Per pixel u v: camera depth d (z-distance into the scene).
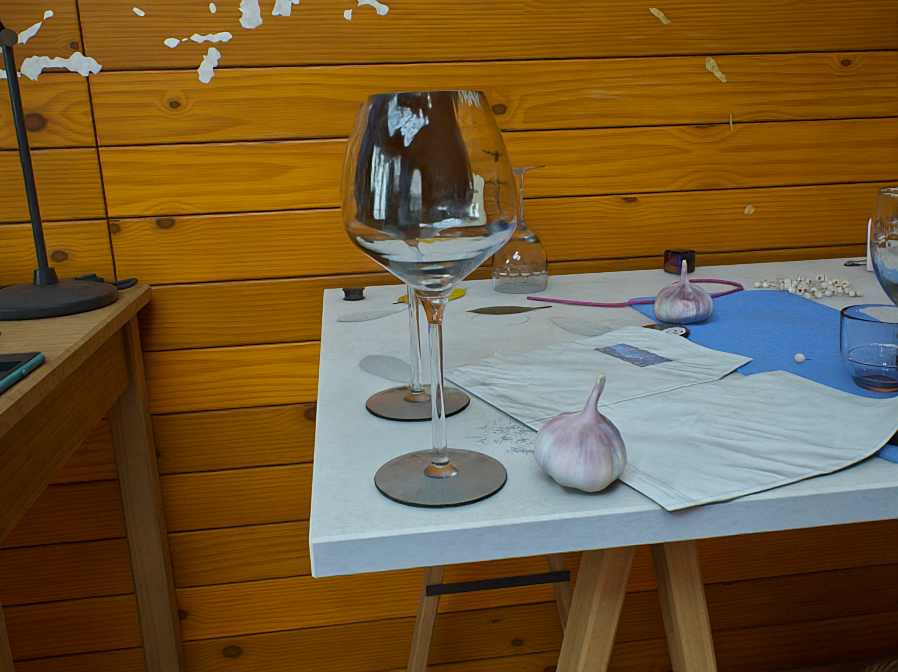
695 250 1.177
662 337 0.762
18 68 0.997
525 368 0.700
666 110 1.119
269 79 1.039
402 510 0.454
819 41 1.123
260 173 1.067
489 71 1.074
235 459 1.163
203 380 1.127
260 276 1.101
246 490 1.177
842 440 0.519
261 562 1.210
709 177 1.152
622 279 1.088
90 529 1.160
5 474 0.652
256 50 1.028
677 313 0.805
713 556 1.316
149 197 1.056
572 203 1.134
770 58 1.120
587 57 1.089
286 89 1.045
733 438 0.531
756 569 1.333
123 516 1.087
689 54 1.105
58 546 1.161
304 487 1.188
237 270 1.095
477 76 1.073
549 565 1.167
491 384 0.660
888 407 0.542
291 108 1.052
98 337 0.825
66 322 0.851
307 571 1.224
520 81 1.082
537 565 1.275
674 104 1.118
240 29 1.019
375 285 1.126
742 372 0.670
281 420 1.157
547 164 1.116
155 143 1.042
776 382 0.630
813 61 1.129
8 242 1.047
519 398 0.624
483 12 1.054
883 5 1.123
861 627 1.393
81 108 1.018
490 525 0.438
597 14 1.074
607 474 0.450
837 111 1.152
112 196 1.049
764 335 0.773
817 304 0.891
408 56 1.055
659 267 1.176
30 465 0.704
